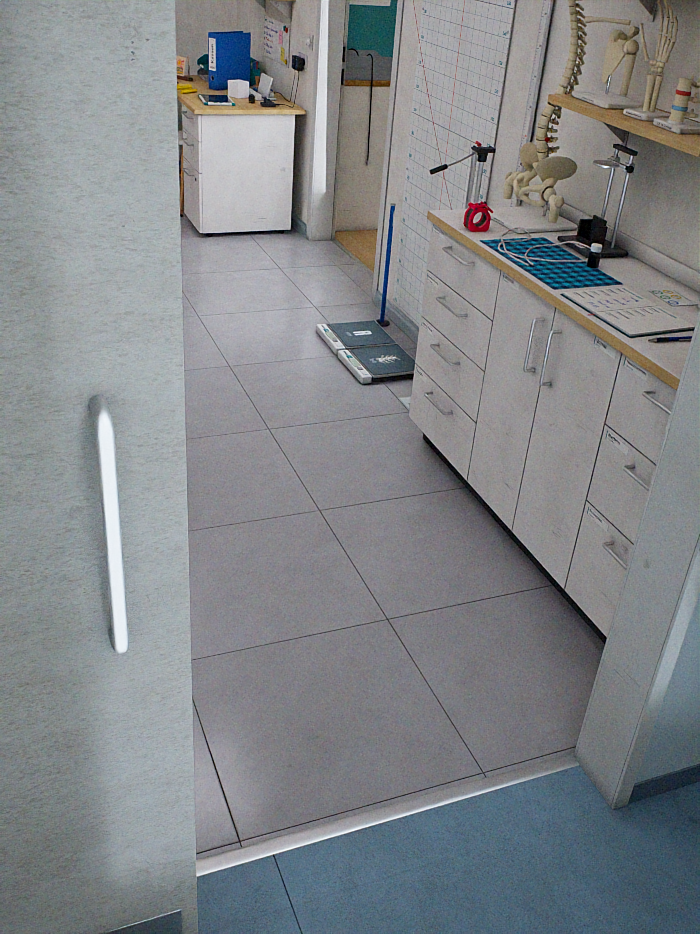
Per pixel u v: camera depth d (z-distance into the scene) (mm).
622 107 2658
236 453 3451
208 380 3952
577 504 2598
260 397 3853
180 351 1114
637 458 2325
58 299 1028
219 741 2270
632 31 2603
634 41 2613
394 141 4411
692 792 2244
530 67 3301
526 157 3088
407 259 4427
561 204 2974
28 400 1075
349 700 2420
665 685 1990
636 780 2172
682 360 2220
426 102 4039
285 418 3713
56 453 1122
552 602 2832
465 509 3241
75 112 937
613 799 2173
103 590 1252
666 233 2769
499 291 2835
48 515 1162
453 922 1908
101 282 1036
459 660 2581
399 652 2590
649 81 2528
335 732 2323
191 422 3627
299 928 1872
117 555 1163
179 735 1447
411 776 2222
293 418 3718
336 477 3358
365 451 3535
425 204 4177
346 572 2884
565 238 2951
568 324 2523
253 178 5504
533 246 2890
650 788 2204
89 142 957
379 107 5584
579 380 2511
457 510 3231
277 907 1907
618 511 2427
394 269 4606
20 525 1154
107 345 1076
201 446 3475
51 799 1415
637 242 2868
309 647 2581
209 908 1894
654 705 2014
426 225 4195
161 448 1173
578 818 2153
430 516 3187
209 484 3256
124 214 1007
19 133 928
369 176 5786
